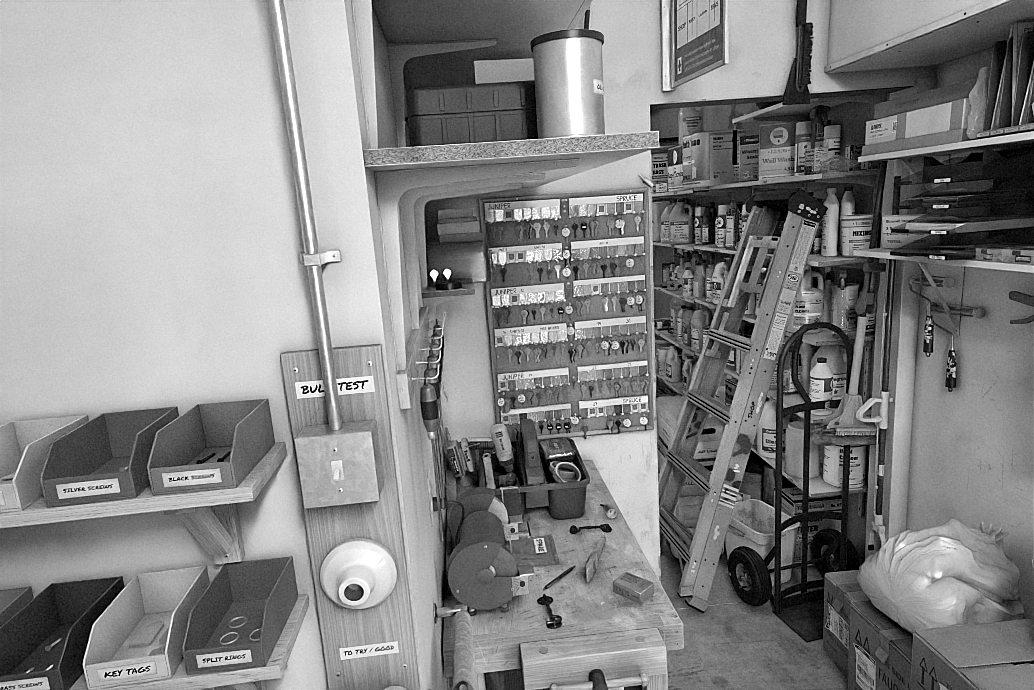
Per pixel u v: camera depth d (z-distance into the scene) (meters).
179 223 0.890
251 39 0.851
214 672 0.858
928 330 2.404
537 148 0.913
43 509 0.789
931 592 2.004
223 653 0.852
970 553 2.044
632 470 2.571
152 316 0.913
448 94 1.008
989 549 2.127
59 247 0.884
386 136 1.253
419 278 1.856
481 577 1.521
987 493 2.285
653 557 2.660
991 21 1.740
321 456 0.900
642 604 1.602
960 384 2.359
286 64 0.810
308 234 0.853
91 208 0.877
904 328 2.540
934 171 2.054
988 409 2.245
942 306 2.407
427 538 1.383
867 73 2.330
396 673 1.044
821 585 2.924
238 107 0.867
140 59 0.845
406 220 1.408
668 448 3.257
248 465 0.849
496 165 1.025
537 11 1.309
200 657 0.851
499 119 1.019
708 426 3.354
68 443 0.839
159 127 0.864
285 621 0.945
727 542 3.203
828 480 2.945
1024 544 2.155
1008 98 1.802
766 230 3.037
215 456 0.912
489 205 2.287
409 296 1.432
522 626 1.550
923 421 2.564
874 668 2.202
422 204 1.878
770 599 2.881
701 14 2.014
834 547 2.942
